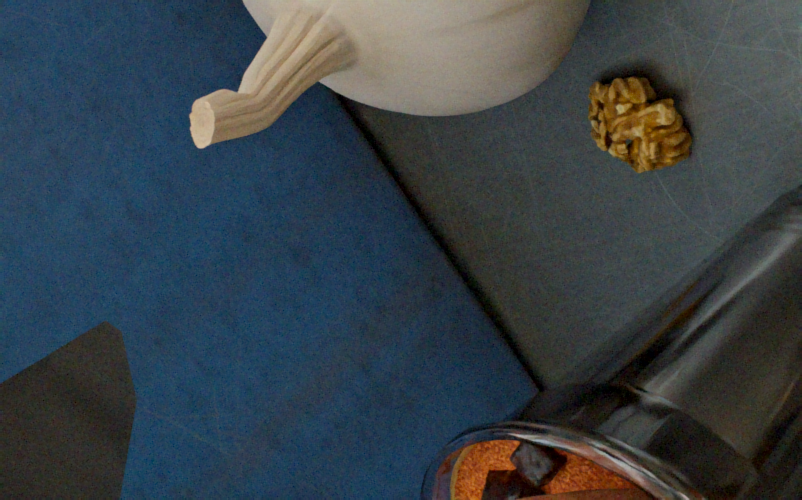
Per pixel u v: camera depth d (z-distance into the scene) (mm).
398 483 586
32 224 529
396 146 608
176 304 551
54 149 537
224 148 571
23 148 531
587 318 600
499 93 485
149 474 536
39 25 542
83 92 546
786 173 513
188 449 545
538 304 611
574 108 548
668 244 558
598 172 558
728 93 509
